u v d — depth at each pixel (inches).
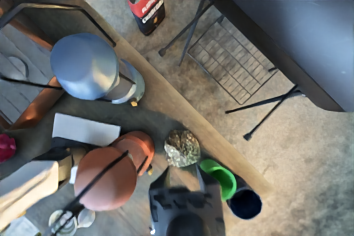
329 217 45.59
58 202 18.19
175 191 7.20
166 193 7.05
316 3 11.06
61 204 18.18
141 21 38.34
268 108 44.80
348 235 45.52
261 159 45.97
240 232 48.02
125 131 16.94
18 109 15.80
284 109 44.48
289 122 44.62
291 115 44.44
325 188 45.11
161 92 16.34
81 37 7.73
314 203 45.65
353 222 45.15
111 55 8.56
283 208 46.47
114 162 7.17
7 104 15.86
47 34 16.87
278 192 46.25
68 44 7.66
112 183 8.03
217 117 46.13
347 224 45.33
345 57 11.98
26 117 15.49
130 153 13.18
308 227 46.27
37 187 9.21
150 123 16.66
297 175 45.47
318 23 11.70
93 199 8.12
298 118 44.35
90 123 16.69
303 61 14.46
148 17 38.62
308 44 13.03
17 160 18.23
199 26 44.73
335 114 43.50
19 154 18.16
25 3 4.51
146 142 14.08
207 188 7.44
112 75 8.69
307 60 14.11
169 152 15.78
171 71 46.25
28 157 18.09
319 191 45.30
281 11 12.75
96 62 7.80
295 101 44.09
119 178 8.28
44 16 16.76
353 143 43.66
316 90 15.95
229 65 44.82
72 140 16.78
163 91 16.31
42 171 9.88
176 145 15.30
